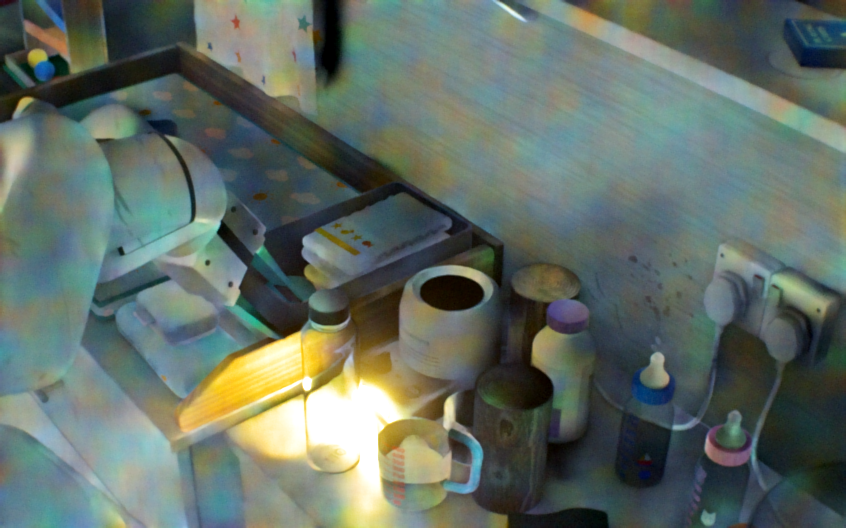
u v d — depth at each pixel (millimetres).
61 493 723
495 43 1581
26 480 690
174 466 1508
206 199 952
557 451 1446
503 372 1327
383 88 1815
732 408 1465
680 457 1438
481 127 1665
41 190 669
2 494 676
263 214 1814
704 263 1422
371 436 1465
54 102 2108
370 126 1877
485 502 1359
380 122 1852
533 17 1493
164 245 986
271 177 1904
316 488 1391
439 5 1645
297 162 1946
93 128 1030
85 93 2140
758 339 1393
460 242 1668
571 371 1392
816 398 1351
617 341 1593
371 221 1680
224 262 1145
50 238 656
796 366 1360
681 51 1076
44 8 2313
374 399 1478
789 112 1001
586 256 1585
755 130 1294
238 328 1639
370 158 1872
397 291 1589
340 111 1930
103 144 893
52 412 1887
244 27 1906
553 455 1441
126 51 2499
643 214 1475
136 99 2132
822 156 1234
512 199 1665
